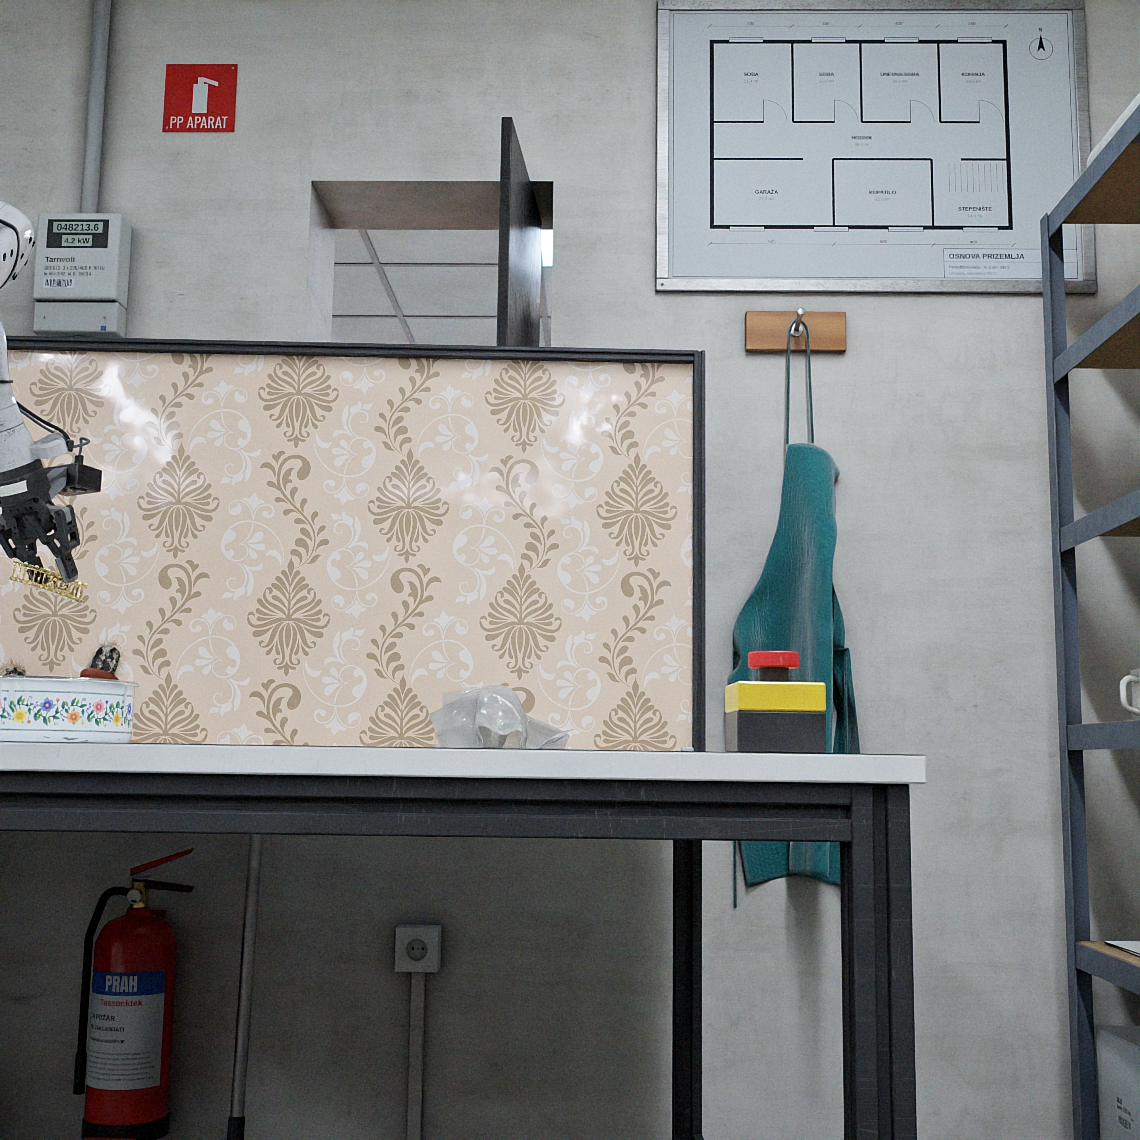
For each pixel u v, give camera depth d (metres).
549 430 2.359
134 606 2.298
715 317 2.737
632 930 2.571
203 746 0.988
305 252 2.779
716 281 2.734
